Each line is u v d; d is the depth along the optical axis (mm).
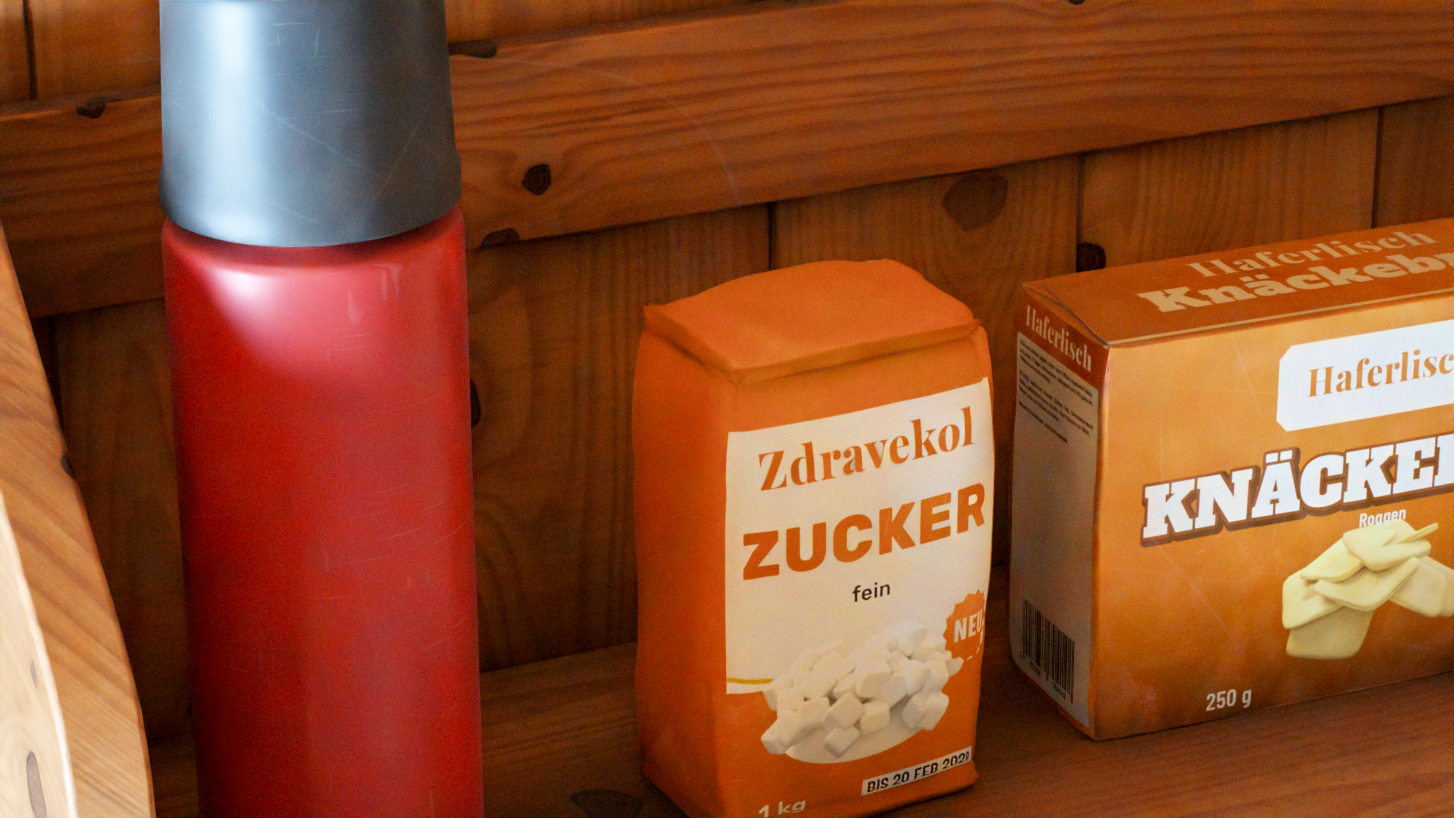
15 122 971
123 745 818
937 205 1123
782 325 964
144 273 1002
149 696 1064
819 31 1068
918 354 975
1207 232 1171
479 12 1035
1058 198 1142
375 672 921
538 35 1036
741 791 993
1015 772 1046
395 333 891
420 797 941
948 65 1091
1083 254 1153
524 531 1100
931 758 1020
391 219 881
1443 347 1058
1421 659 1097
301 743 925
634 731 1070
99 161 985
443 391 909
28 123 973
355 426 895
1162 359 1022
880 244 1119
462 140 1030
